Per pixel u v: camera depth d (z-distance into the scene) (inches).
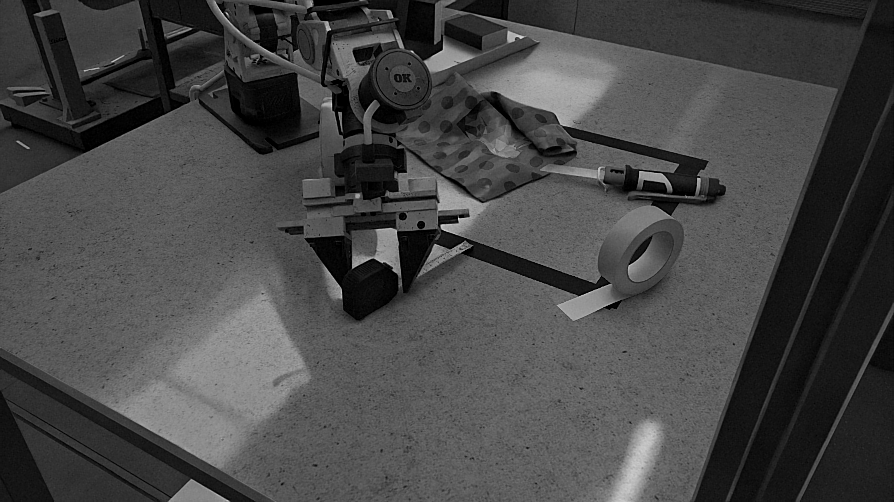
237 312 30.26
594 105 46.51
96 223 35.11
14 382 73.86
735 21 76.78
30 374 29.55
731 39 77.87
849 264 10.44
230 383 27.14
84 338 28.90
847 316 10.47
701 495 13.71
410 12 47.74
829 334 10.80
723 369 28.21
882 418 72.36
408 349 28.72
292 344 28.82
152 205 36.44
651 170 38.08
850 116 9.12
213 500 52.80
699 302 31.34
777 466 12.47
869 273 10.00
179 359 28.07
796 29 74.35
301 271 32.49
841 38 72.80
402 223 29.90
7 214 35.56
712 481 13.39
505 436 25.42
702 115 45.62
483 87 48.37
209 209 36.26
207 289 31.39
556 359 28.44
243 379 27.31
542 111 42.07
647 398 26.95
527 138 42.14
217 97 45.62
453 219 30.39
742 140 43.09
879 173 9.63
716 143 42.74
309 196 30.25
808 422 11.71
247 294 31.18
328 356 28.33
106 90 118.12
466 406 26.46
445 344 28.98
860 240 10.19
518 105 41.68
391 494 23.49
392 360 28.22
